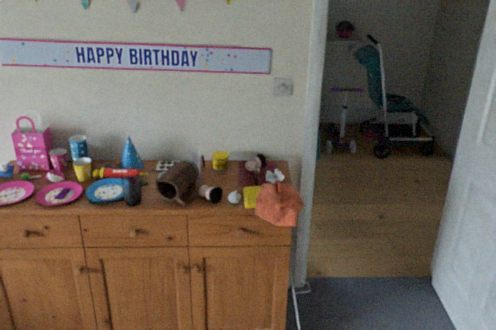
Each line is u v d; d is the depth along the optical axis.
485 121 2.059
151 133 2.134
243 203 1.850
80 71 1.996
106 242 1.860
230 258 1.934
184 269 1.902
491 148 2.006
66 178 1.990
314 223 3.100
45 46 1.934
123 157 2.038
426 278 2.641
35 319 2.012
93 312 2.011
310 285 2.563
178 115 2.104
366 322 2.333
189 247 1.891
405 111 3.908
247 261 1.942
